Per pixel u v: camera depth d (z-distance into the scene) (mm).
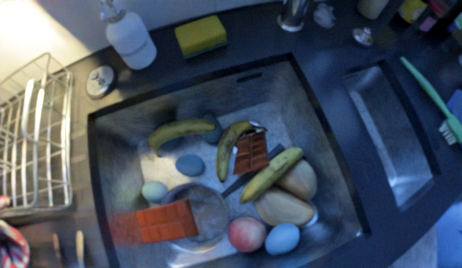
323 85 344
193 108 459
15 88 306
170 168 491
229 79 400
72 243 217
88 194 255
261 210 386
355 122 318
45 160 269
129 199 372
